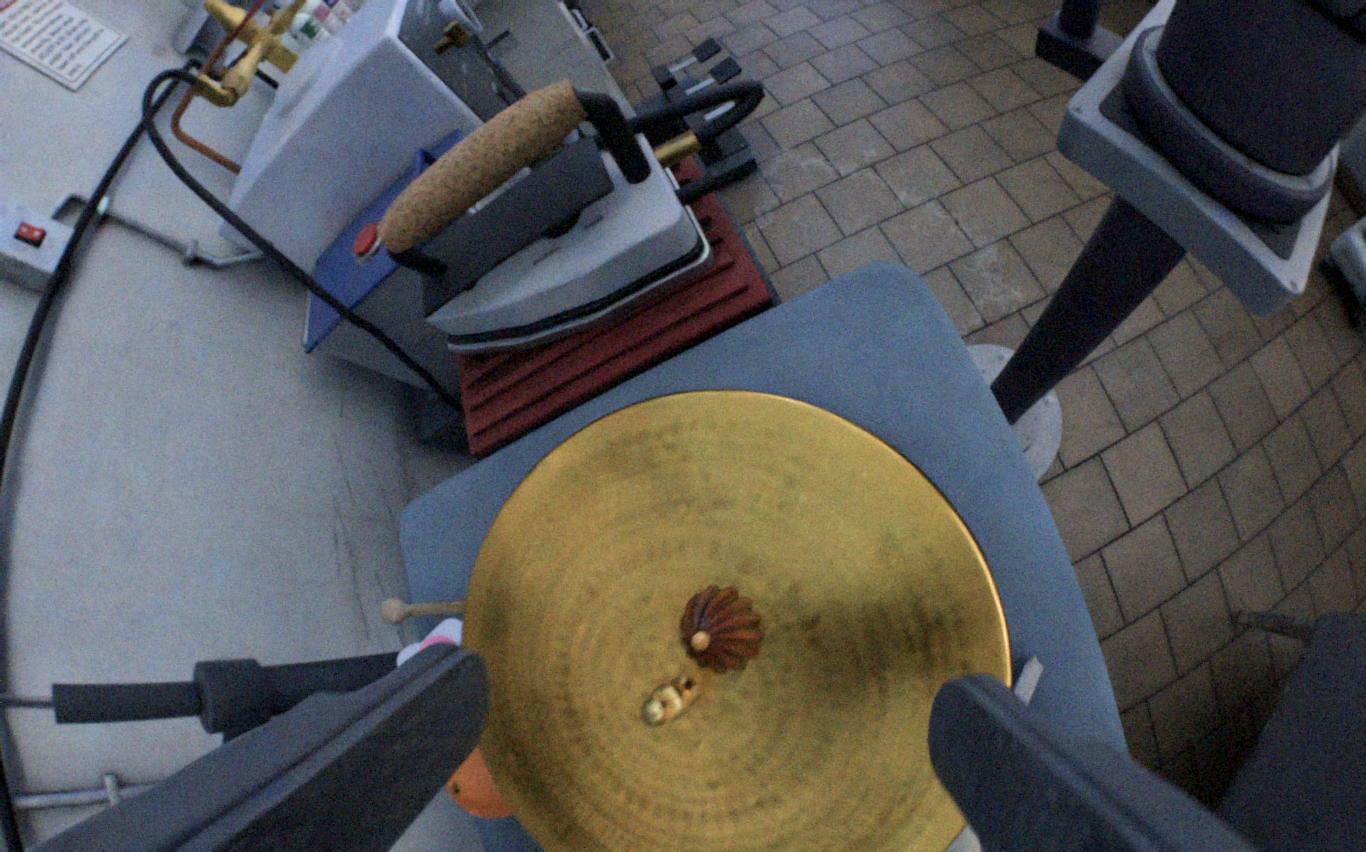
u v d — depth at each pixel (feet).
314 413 1.999
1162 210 0.494
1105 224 1.091
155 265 1.277
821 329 0.826
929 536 0.441
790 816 0.416
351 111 1.385
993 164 3.640
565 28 2.741
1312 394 2.032
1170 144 0.423
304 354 2.044
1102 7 3.348
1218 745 1.890
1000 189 3.576
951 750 0.250
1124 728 2.330
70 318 0.868
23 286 0.662
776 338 0.853
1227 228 0.399
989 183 3.626
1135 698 2.358
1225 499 2.356
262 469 1.620
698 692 0.484
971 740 0.227
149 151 1.235
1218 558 2.297
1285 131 0.249
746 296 0.966
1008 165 3.581
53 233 0.722
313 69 1.407
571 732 0.527
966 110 3.837
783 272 4.188
